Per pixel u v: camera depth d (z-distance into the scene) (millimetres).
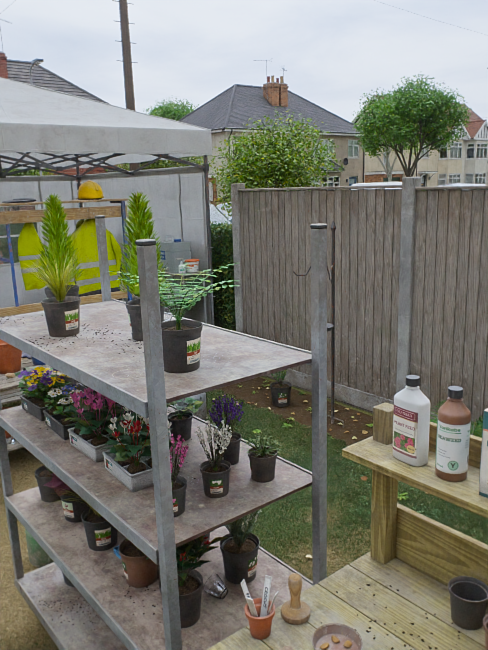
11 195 7617
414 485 1341
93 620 2351
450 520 3299
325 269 1622
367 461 1441
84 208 5194
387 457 1448
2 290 7726
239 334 1982
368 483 3773
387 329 4656
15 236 7727
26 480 3958
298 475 1820
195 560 1751
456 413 1286
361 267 4755
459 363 4211
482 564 1412
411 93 31169
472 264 4008
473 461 1383
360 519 3356
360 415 4870
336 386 5204
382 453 1470
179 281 6636
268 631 1344
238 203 5797
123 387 1493
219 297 6343
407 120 31267
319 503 1768
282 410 5050
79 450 2039
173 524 1436
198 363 1621
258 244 5685
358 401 5031
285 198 5298
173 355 1575
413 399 1370
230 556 1889
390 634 1347
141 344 1896
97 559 2076
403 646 1311
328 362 5226
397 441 1424
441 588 1493
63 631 2297
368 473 3882
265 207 5516
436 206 4141
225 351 1788
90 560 2072
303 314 5365
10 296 7811
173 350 1570
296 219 5229
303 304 5343
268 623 1335
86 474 1871
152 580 1935
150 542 1500
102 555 2098
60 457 1997
